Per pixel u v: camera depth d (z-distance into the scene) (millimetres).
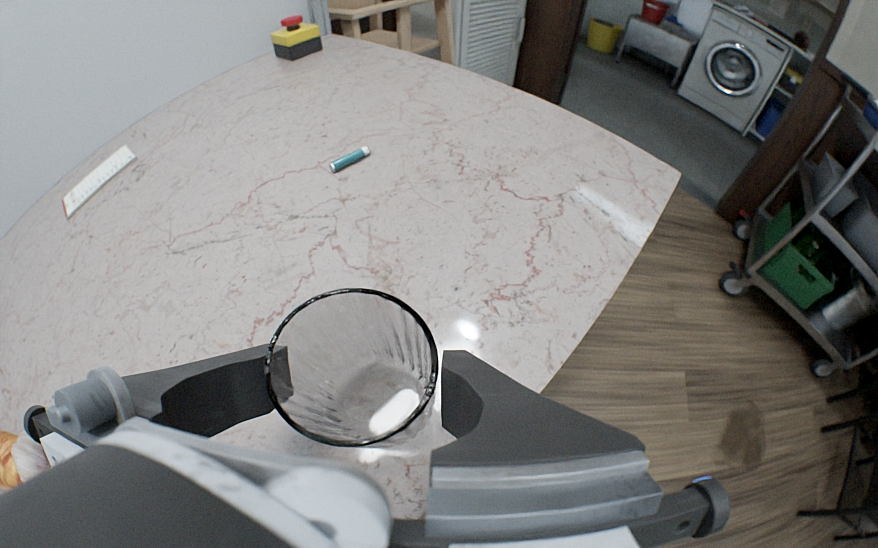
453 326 235
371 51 512
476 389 91
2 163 244
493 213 292
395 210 294
